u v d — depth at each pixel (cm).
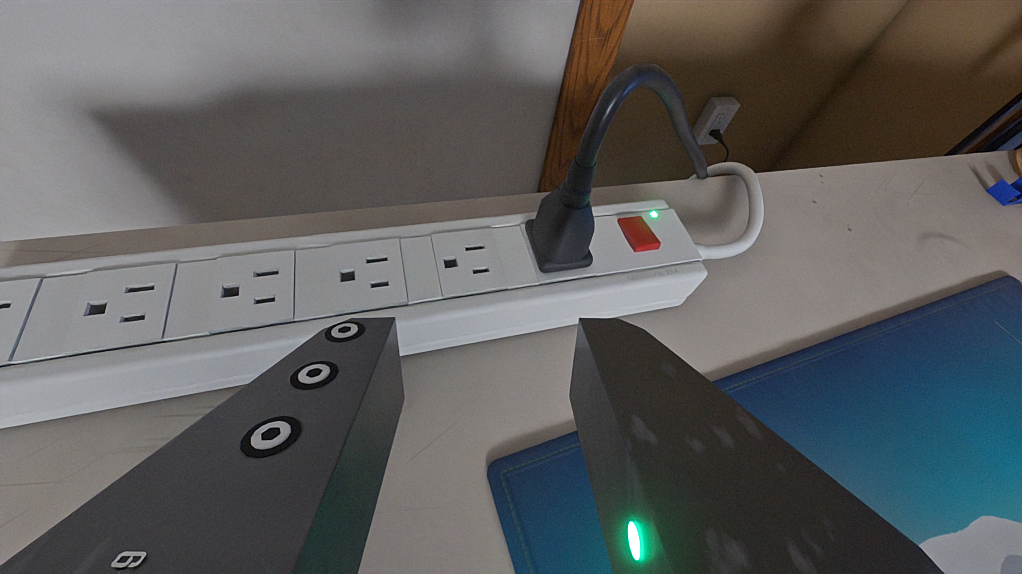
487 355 19.3
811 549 5.2
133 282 15.2
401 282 16.9
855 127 107.6
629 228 20.1
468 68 44.4
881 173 32.3
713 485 6.0
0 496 14.0
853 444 19.2
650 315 21.8
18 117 37.3
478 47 42.8
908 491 18.3
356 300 16.1
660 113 102.1
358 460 7.0
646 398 7.5
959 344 23.5
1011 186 31.6
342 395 7.3
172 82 38.2
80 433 15.3
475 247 18.6
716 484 6.0
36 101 36.7
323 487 5.6
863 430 19.7
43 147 40.0
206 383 15.9
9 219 45.1
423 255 17.9
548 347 20.0
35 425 15.3
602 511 7.8
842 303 24.2
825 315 23.5
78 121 38.9
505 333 19.2
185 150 43.8
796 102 111.3
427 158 52.8
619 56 86.2
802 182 30.2
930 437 20.0
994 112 82.6
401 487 15.9
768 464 6.4
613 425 7.2
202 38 36.0
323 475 5.8
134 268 15.6
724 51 91.9
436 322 16.6
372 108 45.3
